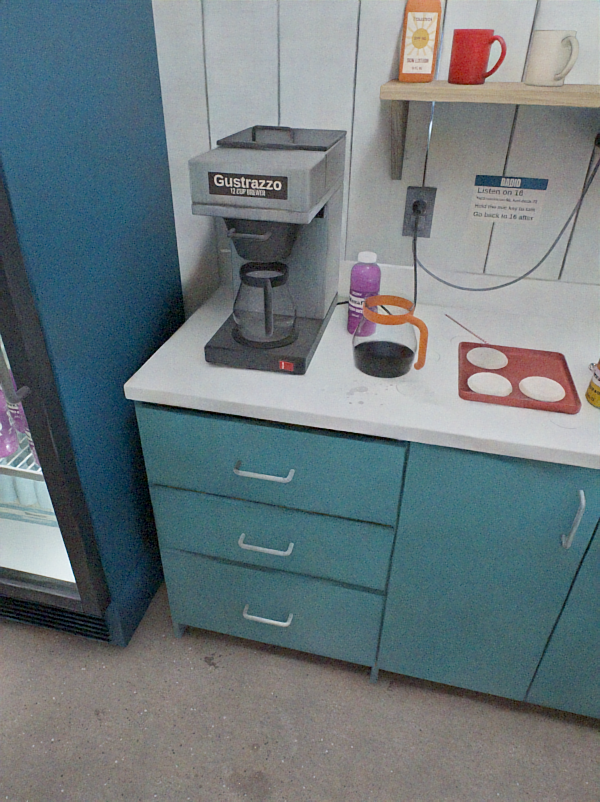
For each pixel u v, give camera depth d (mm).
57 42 979
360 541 1261
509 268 1467
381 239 1504
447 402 1129
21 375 1053
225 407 1134
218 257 1645
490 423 1069
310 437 1139
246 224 1060
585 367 1262
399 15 1237
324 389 1164
